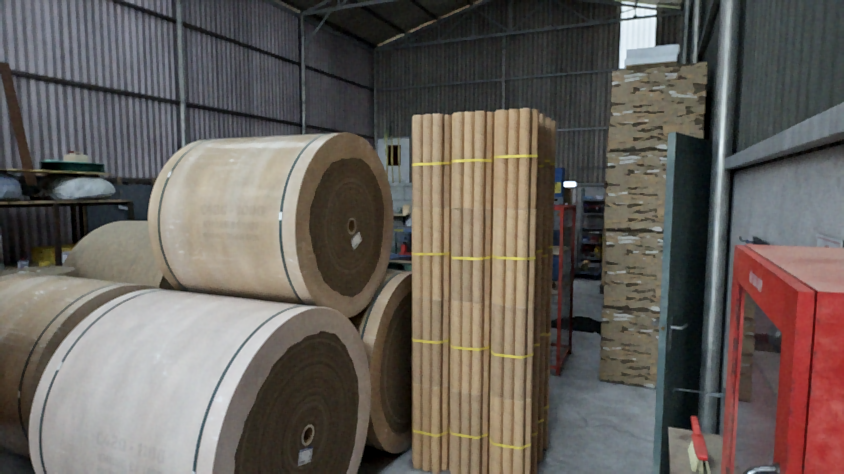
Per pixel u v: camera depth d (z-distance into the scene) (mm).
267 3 11165
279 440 2319
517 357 3024
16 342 2970
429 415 3305
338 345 2722
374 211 3256
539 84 13446
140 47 8499
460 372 3197
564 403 4399
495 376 3092
